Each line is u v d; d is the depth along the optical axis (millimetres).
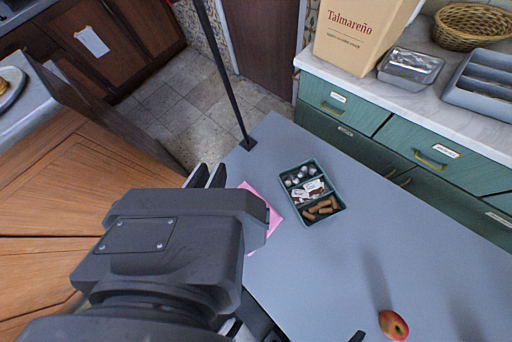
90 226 926
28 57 661
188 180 154
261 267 562
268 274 552
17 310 916
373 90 564
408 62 565
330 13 520
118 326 52
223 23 1504
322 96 728
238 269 96
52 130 571
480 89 483
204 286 78
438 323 452
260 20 1230
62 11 1392
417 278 492
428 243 517
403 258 513
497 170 481
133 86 2148
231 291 84
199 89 1981
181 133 1785
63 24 1437
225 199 115
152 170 989
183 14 1839
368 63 536
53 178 667
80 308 1312
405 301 478
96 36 1612
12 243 695
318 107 793
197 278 79
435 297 471
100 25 1589
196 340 59
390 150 692
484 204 579
